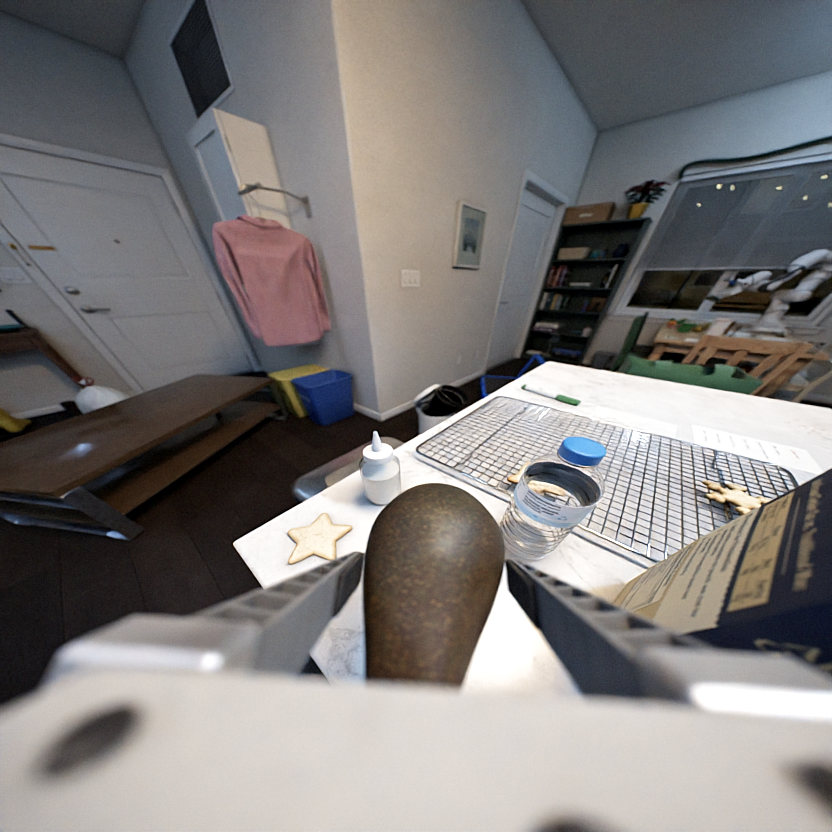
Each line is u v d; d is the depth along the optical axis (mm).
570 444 177
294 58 989
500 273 2294
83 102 1598
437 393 1524
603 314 2924
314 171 1201
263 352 2822
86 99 1600
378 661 83
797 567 86
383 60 987
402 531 111
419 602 90
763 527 122
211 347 2656
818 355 1511
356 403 2138
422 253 1557
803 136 1827
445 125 1286
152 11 1287
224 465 1537
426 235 1516
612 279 2824
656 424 496
